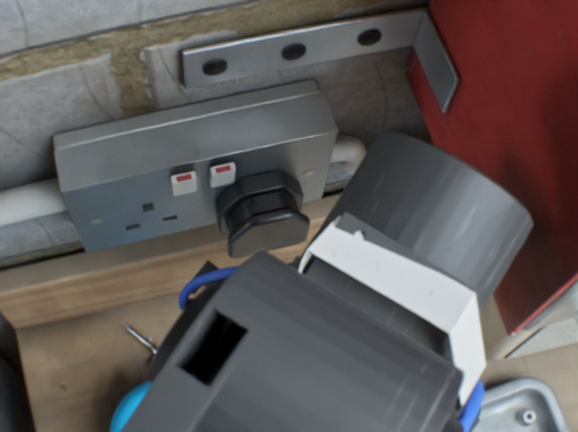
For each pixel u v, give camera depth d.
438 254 0.252
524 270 0.373
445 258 0.252
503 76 0.348
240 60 0.406
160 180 0.432
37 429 0.596
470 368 0.243
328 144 0.448
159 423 0.180
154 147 0.426
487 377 0.635
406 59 0.460
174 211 0.472
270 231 0.459
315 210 0.591
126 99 0.420
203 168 0.433
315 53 0.419
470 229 0.253
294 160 0.455
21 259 0.562
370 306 0.243
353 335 0.193
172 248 0.573
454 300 0.236
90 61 0.381
